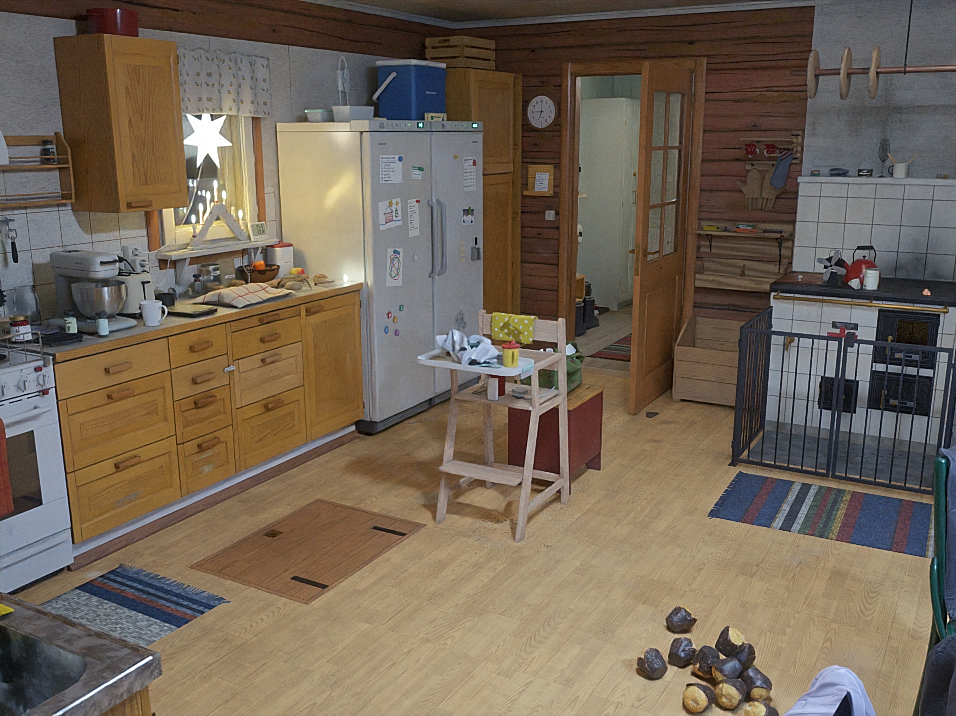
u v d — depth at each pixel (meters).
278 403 4.491
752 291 5.940
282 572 3.634
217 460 4.217
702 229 5.935
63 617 1.541
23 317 3.537
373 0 5.467
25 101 3.811
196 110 4.467
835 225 5.466
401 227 5.148
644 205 5.316
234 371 4.246
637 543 3.882
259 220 5.077
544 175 6.464
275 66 5.063
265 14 4.956
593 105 8.609
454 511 4.213
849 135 5.459
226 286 4.803
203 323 4.016
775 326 5.210
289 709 2.770
